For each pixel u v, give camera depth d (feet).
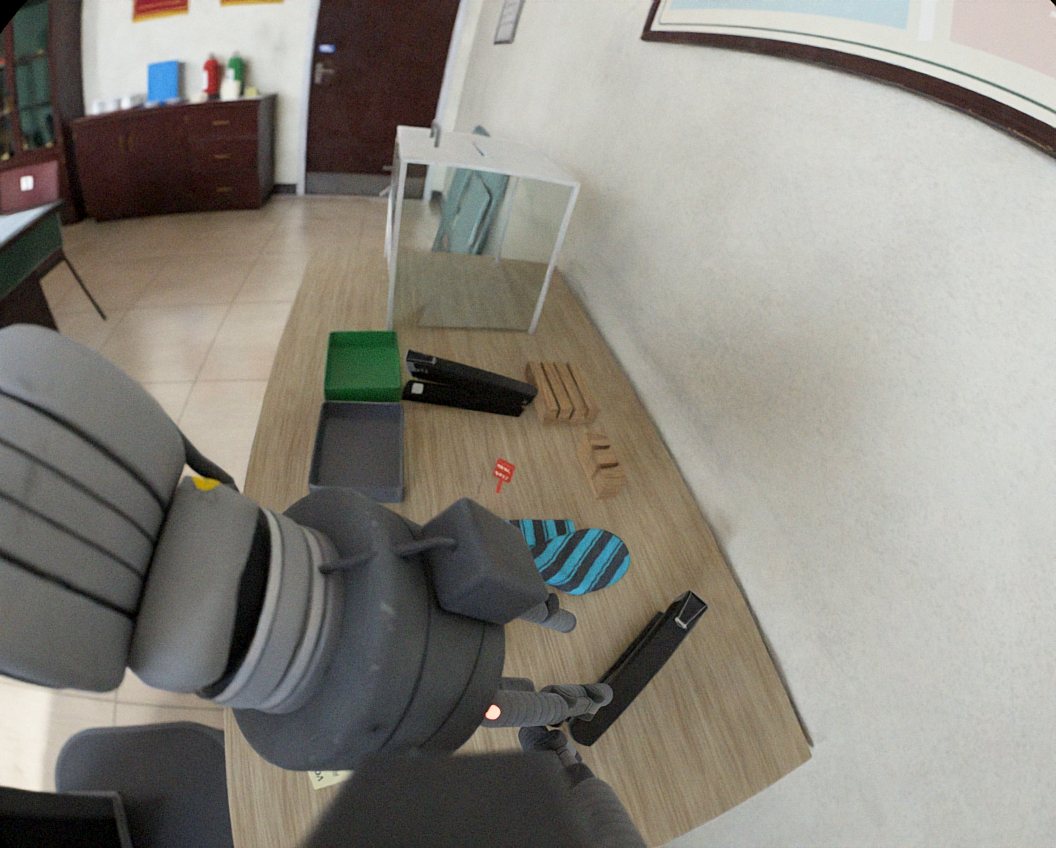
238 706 0.288
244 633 0.281
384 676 0.316
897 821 0.796
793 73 1.194
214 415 4.308
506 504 1.668
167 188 6.884
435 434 1.821
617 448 2.050
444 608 0.402
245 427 4.336
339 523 0.426
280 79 7.102
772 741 1.193
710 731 1.197
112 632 0.191
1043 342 0.620
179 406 4.226
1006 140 0.578
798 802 1.205
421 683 0.349
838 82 1.030
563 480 1.827
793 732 1.225
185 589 0.258
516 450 1.877
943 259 0.864
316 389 1.816
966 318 0.827
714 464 1.881
